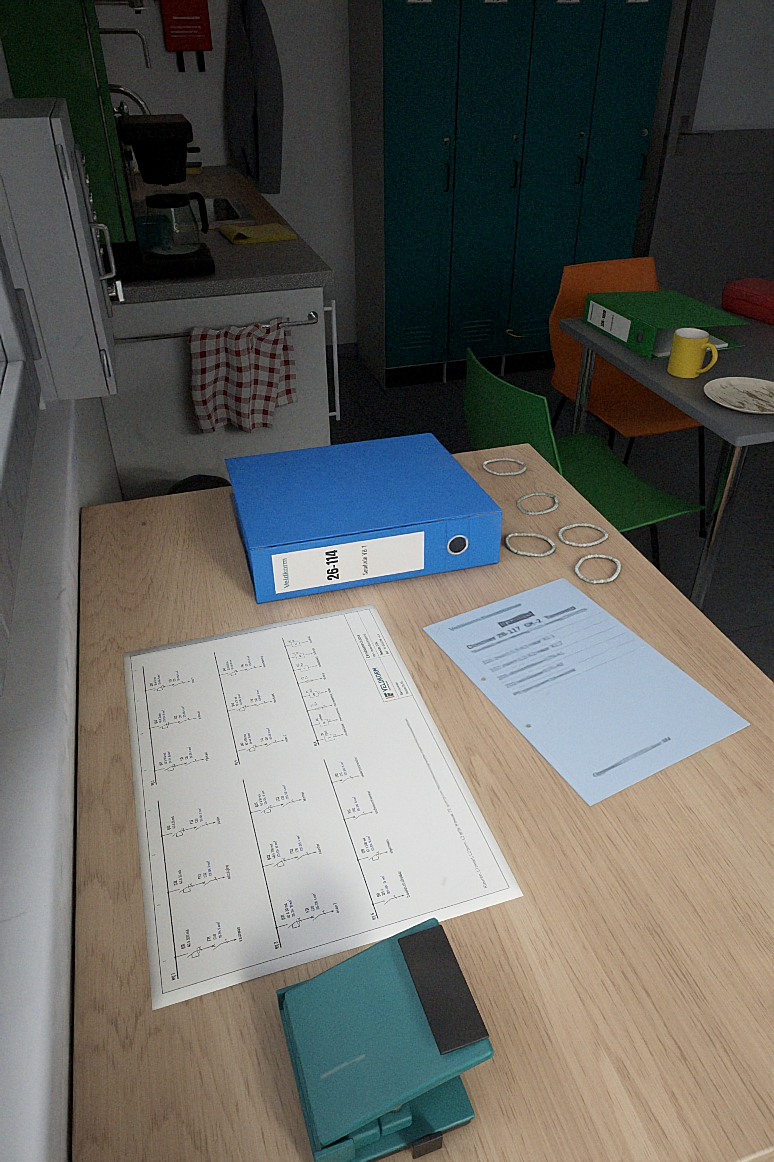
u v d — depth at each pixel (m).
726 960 0.615
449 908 0.651
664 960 0.615
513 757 0.784
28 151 0.998
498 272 3.592
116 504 1.190
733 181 3.651
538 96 3.234
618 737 0.803
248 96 3.256
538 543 1.099
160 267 1.952
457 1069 0.491
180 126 1.804
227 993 0.596
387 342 3.619
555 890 0.665
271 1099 0.538
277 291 2.026
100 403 2.023
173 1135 0.520
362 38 3.190
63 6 1.264
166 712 0.835
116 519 1.154
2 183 1.008
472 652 0.910
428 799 0.740
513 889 0.665
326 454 1.183
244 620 0.962
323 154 3.579
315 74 3.400
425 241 3.421
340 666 0.893
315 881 0.672
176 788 0.753
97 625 0.955
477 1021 0.507
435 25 2.991
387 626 0.951
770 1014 0.582
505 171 3.359
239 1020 0.580
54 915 0.454
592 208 3.558
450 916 0.646
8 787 0.526
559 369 2.599
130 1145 0.516
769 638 2.265
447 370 3.825
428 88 3.100
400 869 0.681
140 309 1.953
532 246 3.573
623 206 3.595
